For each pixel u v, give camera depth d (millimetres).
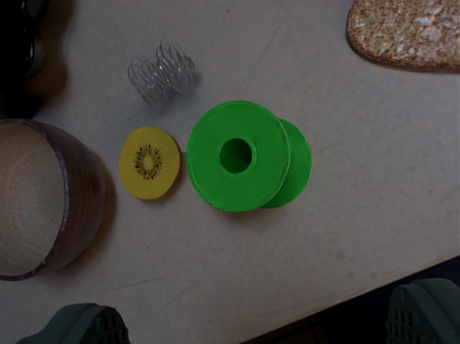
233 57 346
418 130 292
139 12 382
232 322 338
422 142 291
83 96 402
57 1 418
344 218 309
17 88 399
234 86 345
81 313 89
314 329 1284
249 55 341
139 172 340
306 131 321
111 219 385
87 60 402
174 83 366
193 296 352
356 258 305
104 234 387
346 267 307
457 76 285
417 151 292
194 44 360
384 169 300
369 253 301
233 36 347
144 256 371
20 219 389
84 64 403
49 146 376
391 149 299
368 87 306
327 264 312
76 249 333
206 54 355
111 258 384
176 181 362
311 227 317
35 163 389
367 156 304
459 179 282
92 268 391
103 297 385
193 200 355
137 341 370
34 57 340
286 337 1316
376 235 300
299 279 319
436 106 289
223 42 350
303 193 321
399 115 297
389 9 292
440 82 288
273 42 334
